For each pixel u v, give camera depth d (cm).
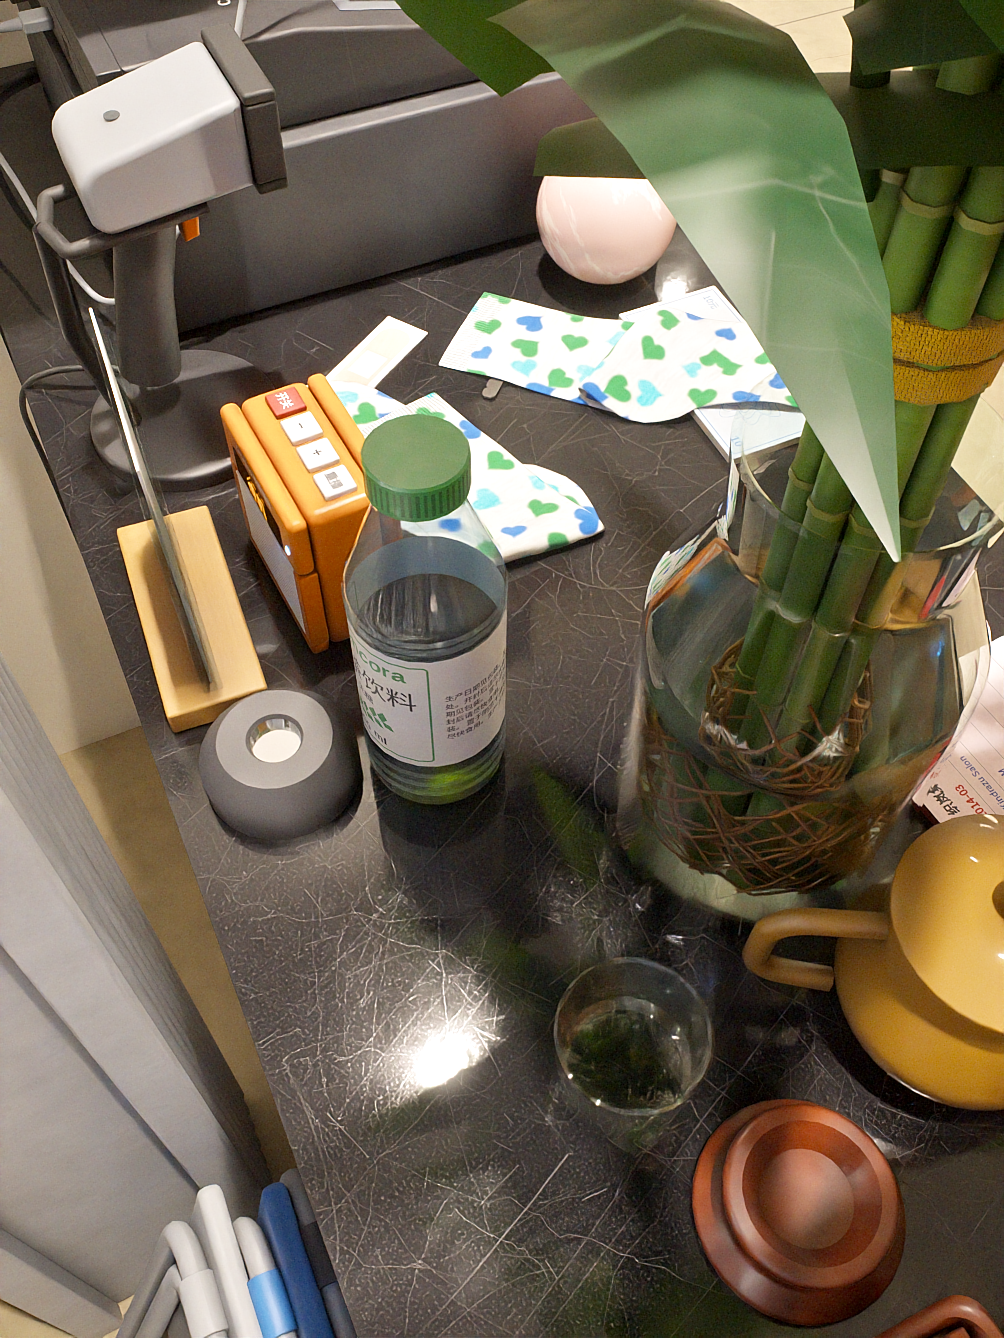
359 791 59.5
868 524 38.7
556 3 22.2
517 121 76.7
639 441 73.2
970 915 45.1
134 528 66.9
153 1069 81.8
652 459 72.4
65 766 163.1
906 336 32.8
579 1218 48.6
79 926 64.3
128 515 69.6
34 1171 90.8
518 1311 46.7
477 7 30.4
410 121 73.6
